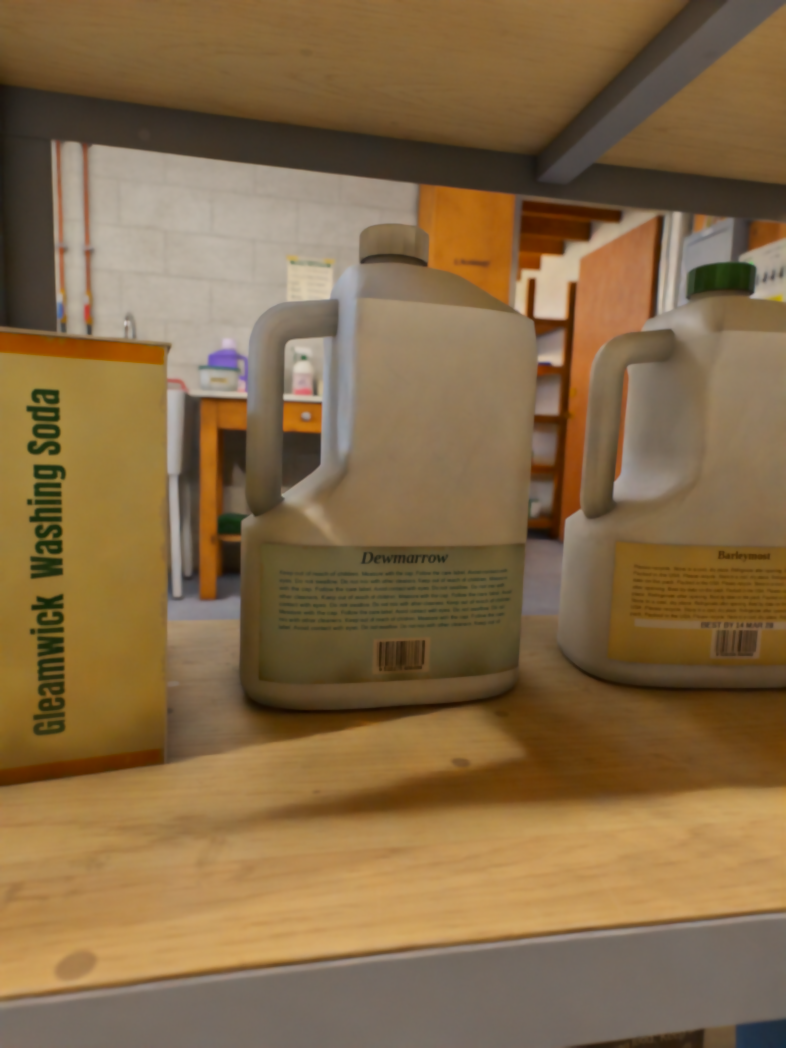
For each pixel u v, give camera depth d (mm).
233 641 518
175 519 2697
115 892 233
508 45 425
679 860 263
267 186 3142
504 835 274
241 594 410
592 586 459
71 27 426
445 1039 218
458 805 295
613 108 458
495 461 395
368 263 407
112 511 300
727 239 3143
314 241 3212
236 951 208
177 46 441
